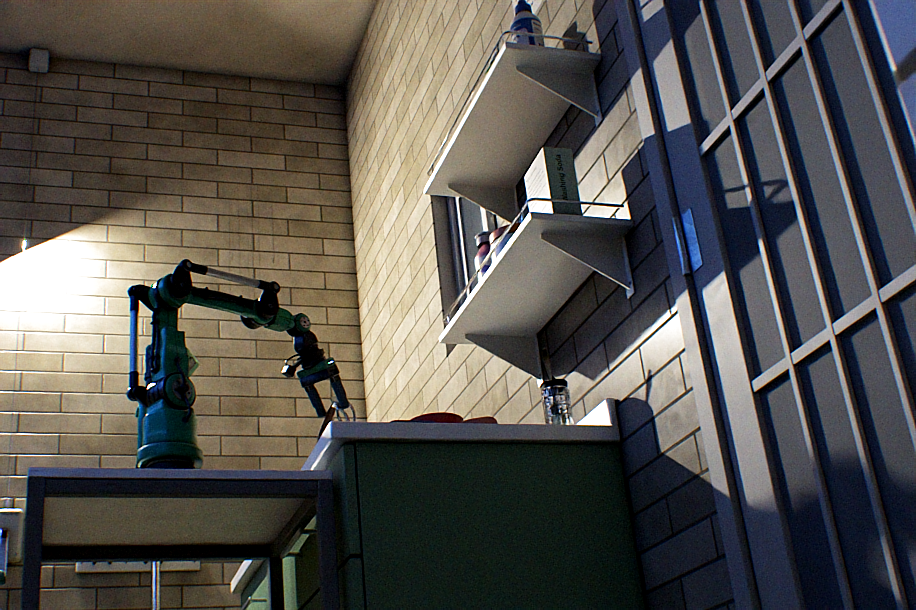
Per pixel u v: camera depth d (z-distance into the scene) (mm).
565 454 1890
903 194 1302
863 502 1357
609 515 1865
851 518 1377
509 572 1769
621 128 1979
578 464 1889
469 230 2928
